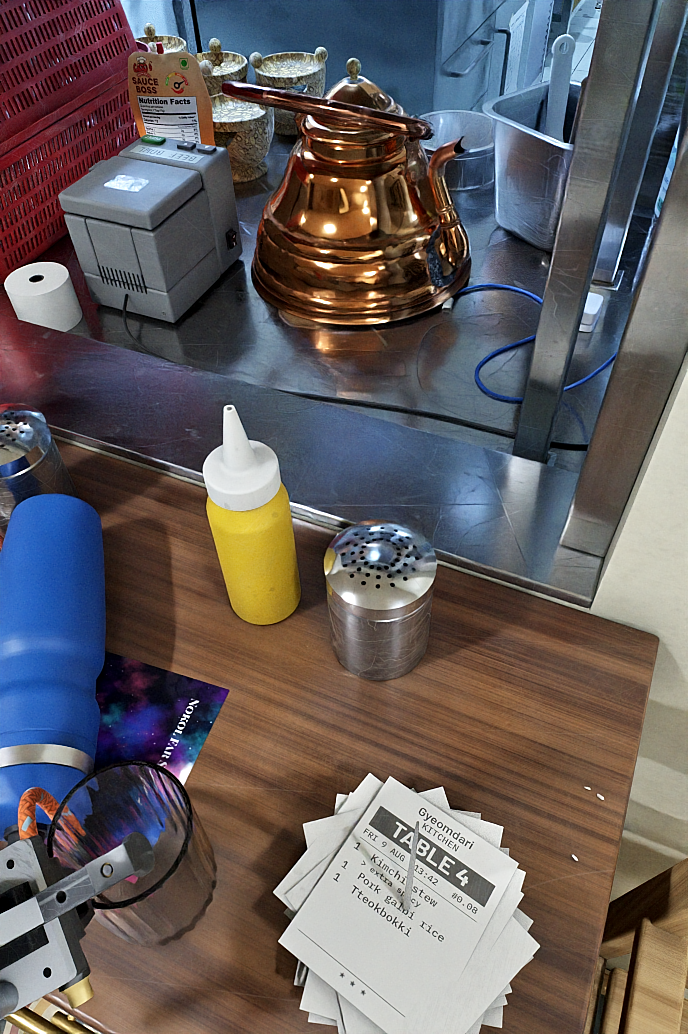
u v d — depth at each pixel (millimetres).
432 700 481
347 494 586
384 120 696
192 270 863
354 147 781
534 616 521
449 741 462
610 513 502
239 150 1054
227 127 1026
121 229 789
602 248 864
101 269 845
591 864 413
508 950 355
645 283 379
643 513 438
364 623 439
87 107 932
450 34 1941
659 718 584
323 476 600
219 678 496
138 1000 377
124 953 391
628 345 407
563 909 399
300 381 793
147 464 627
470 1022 335
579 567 533
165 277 817
